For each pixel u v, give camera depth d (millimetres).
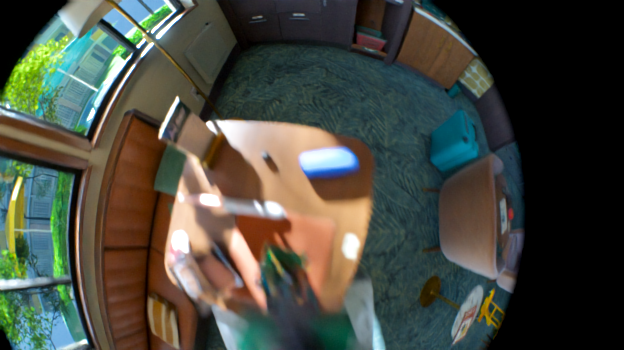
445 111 626
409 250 814
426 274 720
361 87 991
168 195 921
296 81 1186
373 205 947
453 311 468
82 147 474
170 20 567
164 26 570
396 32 407
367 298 376
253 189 448
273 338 103
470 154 301
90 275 616
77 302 533
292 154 423
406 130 853
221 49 1057
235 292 439
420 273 747
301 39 1090
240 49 1411
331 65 1085
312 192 400
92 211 625
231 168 474
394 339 724
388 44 634
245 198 453
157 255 924
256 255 430
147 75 666
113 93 563
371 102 964
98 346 529
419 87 745
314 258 384
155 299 855
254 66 1339
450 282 577
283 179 425
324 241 380
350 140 374
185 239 486
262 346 103
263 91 1276
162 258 909
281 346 90
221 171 484
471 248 246
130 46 478
